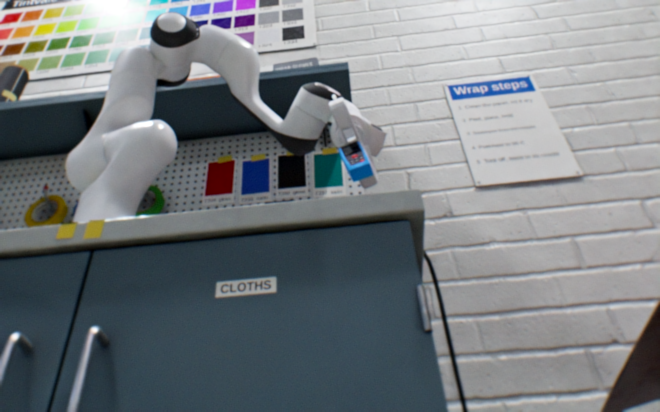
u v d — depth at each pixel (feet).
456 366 2.357
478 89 6.148
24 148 6.176
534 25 6.855
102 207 3.421
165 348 2.105
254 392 1.950
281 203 2.485
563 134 5.566
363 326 2.070
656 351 2.832
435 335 4.301
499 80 6.208
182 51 4.528
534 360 4.081
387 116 6.054
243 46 4.636
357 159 3.587
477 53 6.614
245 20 7.695
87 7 8.487
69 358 2.124
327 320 2.103
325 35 7.248
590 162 5.281
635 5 6.886
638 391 3.147
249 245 2.385
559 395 3.895
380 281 2.190
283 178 5.546
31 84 7.290
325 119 4.434
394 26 7.200
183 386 1.995
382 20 7.327
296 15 7.626
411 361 1.958
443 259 4.753
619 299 4.321
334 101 3.979
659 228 4.706
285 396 1.927
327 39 7.181
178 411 1.936
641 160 5.224
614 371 3.961
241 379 1.987
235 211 2.485
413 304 2.106
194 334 2.130
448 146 5.643
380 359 1.976
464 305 4.442
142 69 4.314
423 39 6.933
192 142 6.076
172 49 4.468
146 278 2.333
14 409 2.012
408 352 1.982
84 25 8.128
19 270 2.442
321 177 5.494
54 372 2.092
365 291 2.168
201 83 5.678
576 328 4.206
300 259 2.305
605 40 6.493
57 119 5.899
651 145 5.334
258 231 2.435
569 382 3.947
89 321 2.224
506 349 4.161
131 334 2.162
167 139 3.795
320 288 2.201
